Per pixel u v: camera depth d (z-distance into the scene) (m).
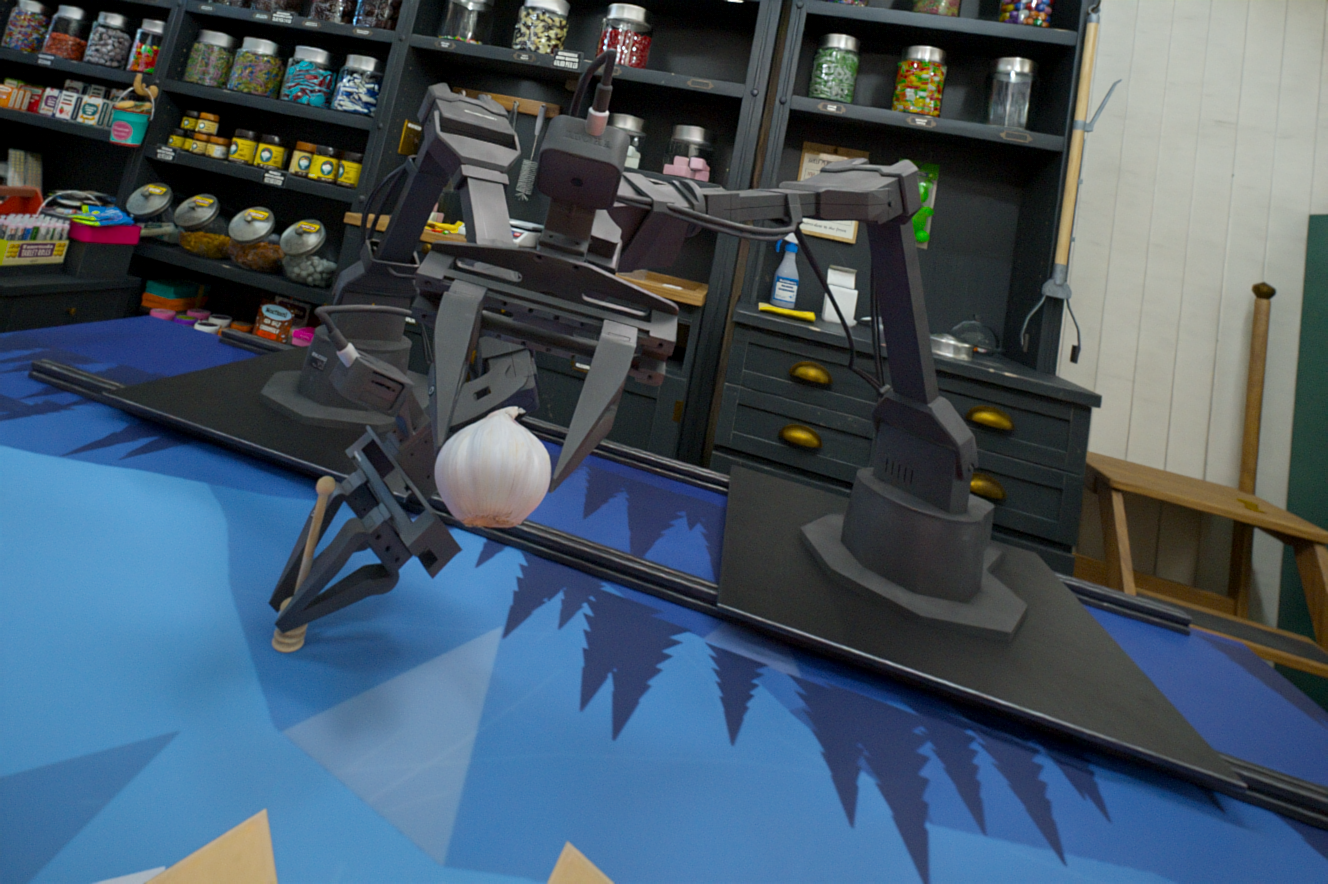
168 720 0.387
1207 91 1.998
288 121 2.662
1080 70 1.833
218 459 0.706
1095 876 0.414
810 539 0.729
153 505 0.598
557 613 0.564
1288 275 1.883
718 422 1.696
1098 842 0.441
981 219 2.066
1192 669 0.695
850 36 2.213
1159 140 2.007
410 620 0.517
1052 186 1.840
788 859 0.382
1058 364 1.968
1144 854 0.439
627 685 0.495
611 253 0.439
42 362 0.811
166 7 2.502
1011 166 2.072
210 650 0.445
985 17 2.159
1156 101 2.023
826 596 0.632
